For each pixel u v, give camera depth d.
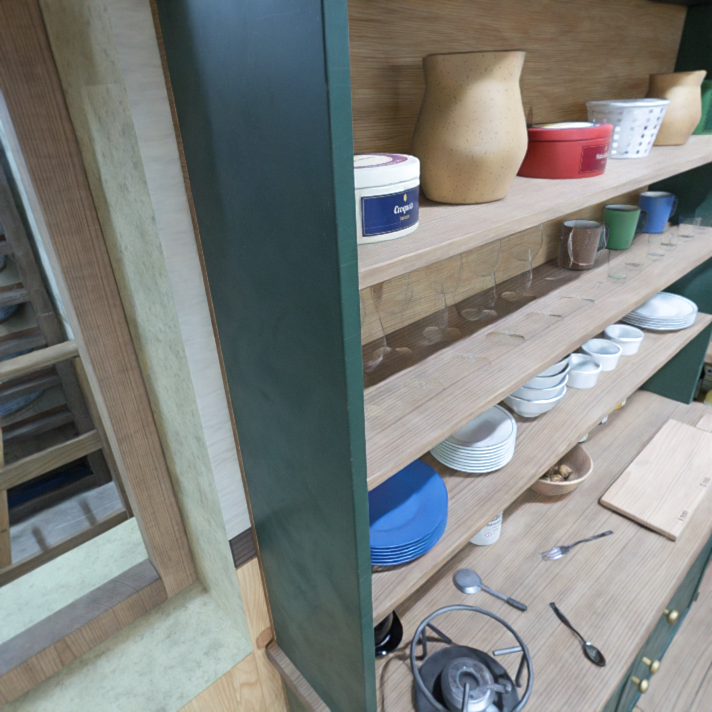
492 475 0.903
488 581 1.062
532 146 0.790
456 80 0.595
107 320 0.785
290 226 0.450
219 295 0.611
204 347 0.669
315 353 0.492
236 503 0.799
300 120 0.390
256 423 0.663
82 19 0.533
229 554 0.838
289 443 0.608
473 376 0.743
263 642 0.962
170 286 0.612
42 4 0.605
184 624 1.002
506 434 0.900
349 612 0.649
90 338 0.777
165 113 0.544
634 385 1.143
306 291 0.466
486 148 0.607
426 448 0.620
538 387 0.986
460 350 0.816
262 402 0.626
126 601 0.982
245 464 0.748
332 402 0.500
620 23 1.072
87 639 0.950
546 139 0.772
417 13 0.706
